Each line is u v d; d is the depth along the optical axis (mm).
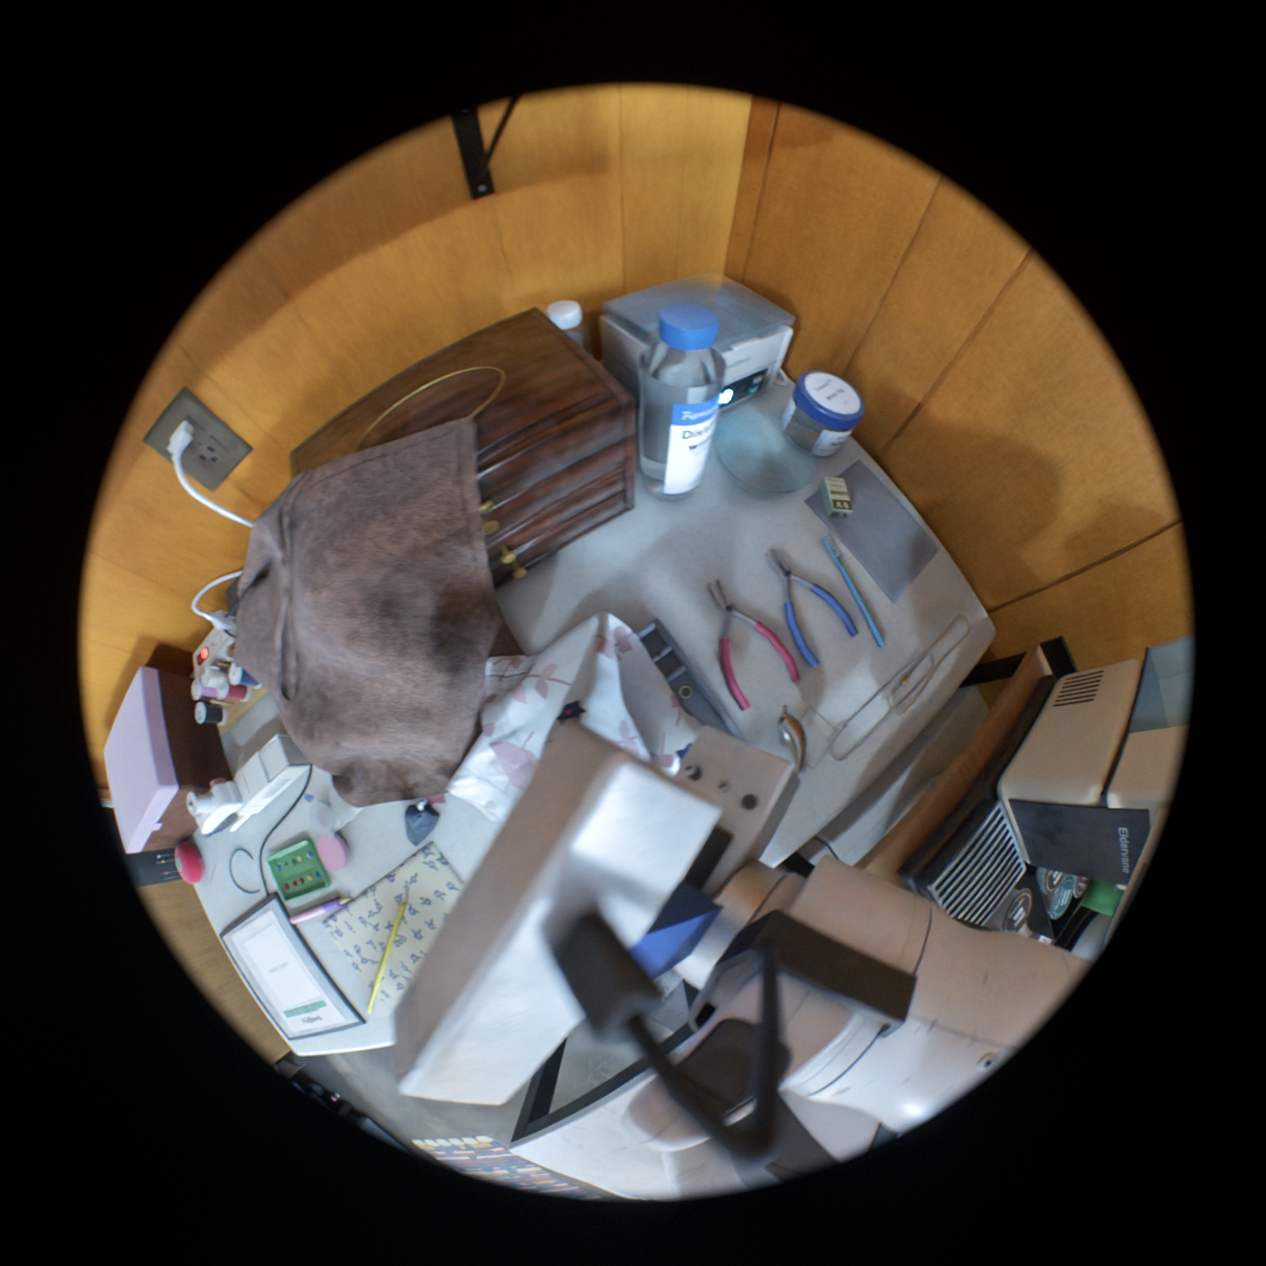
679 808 58
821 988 67
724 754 153
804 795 325
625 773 53
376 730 261
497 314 314
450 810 321
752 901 114
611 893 52
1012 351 177
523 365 240
